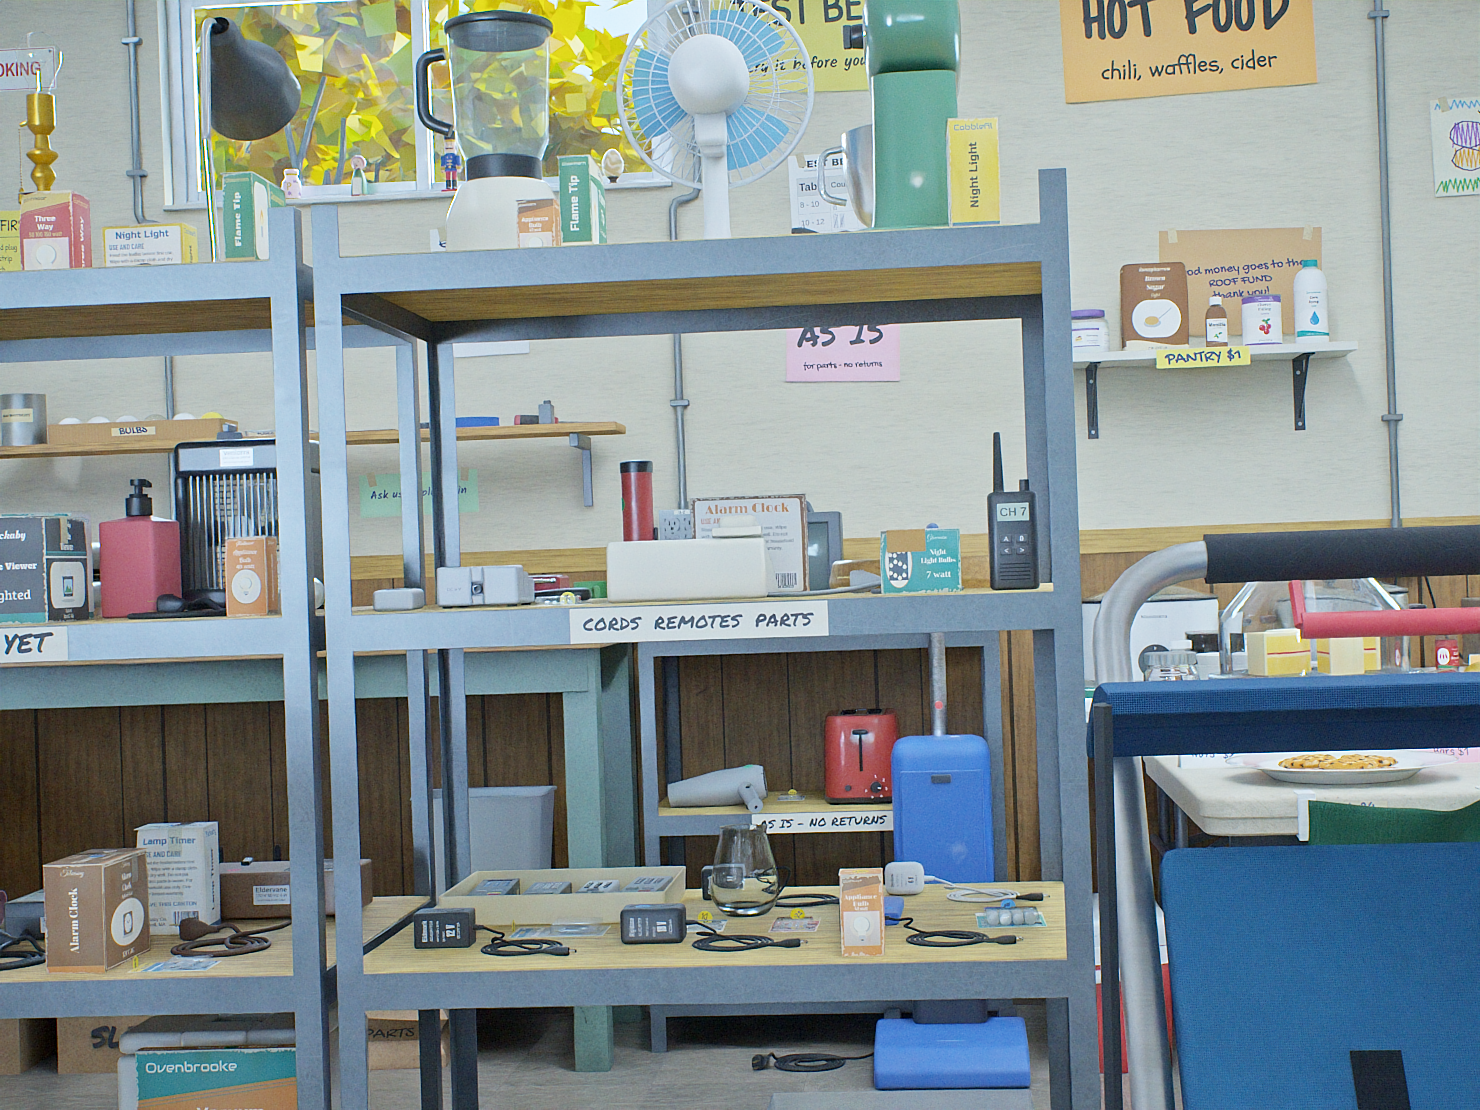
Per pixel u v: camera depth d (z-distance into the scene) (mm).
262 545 2627
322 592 2862
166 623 2600
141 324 3096
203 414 5174
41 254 2851
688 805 4767
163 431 4972
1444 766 2738
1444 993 1121
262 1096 2747
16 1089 4536
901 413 5035
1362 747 1213
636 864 4981
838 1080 4341
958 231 2522
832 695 5044
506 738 5108
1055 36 5008
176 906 2910
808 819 4621
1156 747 1216
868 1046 4635
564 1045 4751
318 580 2874
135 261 3102
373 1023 4578
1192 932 1153
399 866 5129
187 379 5177
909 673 5029
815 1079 4356
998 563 2551
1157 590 1304
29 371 5210
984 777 4390
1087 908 2507
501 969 2567
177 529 2931
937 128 2731
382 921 2954
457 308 3035
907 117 2733
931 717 4530
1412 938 1140
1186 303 4877
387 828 5131
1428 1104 1089
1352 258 4950
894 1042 4324
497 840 4679
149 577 2865
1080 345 4863
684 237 5078
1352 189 4951
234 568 2628
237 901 3001
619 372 5090
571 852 4493
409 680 3183
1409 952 1136
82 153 5200
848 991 2530
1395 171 4943
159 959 2721
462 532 5120
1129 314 4875
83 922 2642
